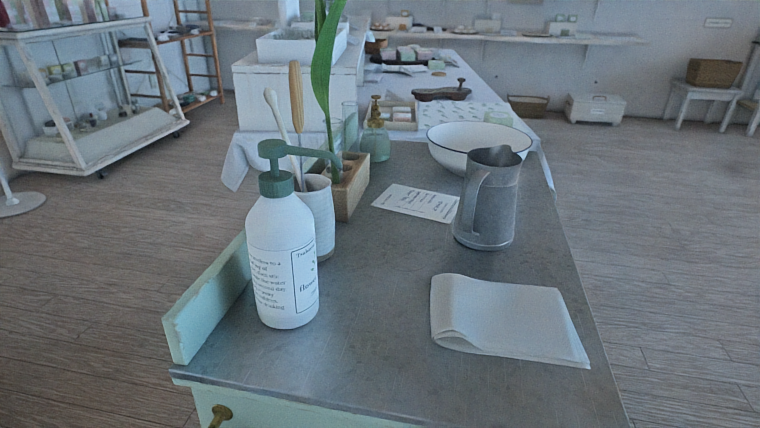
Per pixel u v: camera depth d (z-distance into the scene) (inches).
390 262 24.89
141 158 120.09
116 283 71.77
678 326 64.55
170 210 94.04
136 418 50.10
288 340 19.48
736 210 97.42
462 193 26.05
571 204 98.97
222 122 150.01
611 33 151.71
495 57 163.01
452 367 18.26
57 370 55.97
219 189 103.49
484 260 25.18
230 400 19.29
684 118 159.17
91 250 80.17
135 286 71.15
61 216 91.13
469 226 23.73
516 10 154.52
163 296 69.05
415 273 23.99
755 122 141.69
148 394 52.97
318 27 24.48
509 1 153.25
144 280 72.57
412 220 29.19
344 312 21.15
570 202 99.85
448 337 19.43
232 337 19.60
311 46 48.87
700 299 70.08
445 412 16.36
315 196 22.79
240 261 21.74
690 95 143.59
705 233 88.39
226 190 103.06
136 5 141.00
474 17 158.32
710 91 141.18
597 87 160.47
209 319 19.42
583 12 150.58
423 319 20.79
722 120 156.89
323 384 17.41
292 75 20.43
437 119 57.94
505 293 22.09
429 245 26.51
